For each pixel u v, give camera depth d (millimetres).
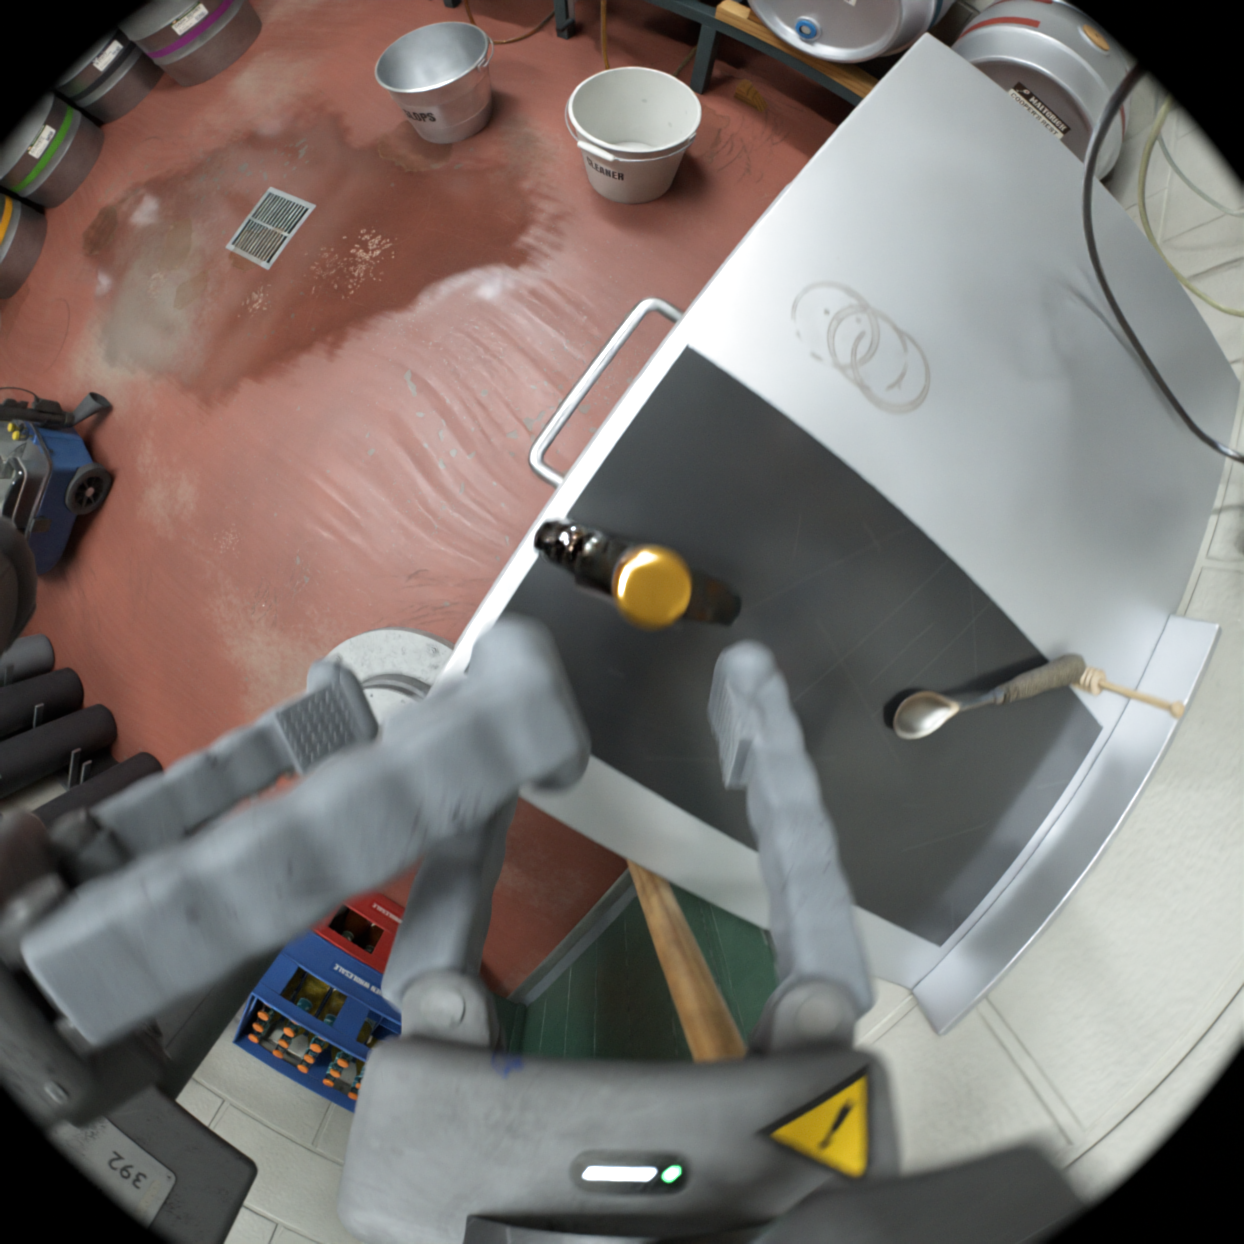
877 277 288
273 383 1143
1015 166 267
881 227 282
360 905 1249
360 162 1050
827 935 104
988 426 302
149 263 1068
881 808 338
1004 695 309
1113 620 322
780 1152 58
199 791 140
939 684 326
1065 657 312
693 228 1096
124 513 1183
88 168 958
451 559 1211
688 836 341
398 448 1173
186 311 1101
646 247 1105
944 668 324
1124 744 317
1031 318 289
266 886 69
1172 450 300
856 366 297
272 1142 677
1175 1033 145
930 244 283
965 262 284
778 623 319
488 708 101
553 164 1066
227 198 1048
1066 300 285
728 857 344
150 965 54
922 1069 306
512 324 1133
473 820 96
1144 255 271
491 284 1117
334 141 1034
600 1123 64
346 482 1183
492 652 111
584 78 1017
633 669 323
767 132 1044
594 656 322
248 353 1129
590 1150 60
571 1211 51
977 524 312
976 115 260
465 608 1227
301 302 1112
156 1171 173
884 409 301
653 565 174
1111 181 635
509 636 112
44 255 1023
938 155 270
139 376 1125
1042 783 339
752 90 988
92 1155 139
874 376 299
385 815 85
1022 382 297
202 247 1071
